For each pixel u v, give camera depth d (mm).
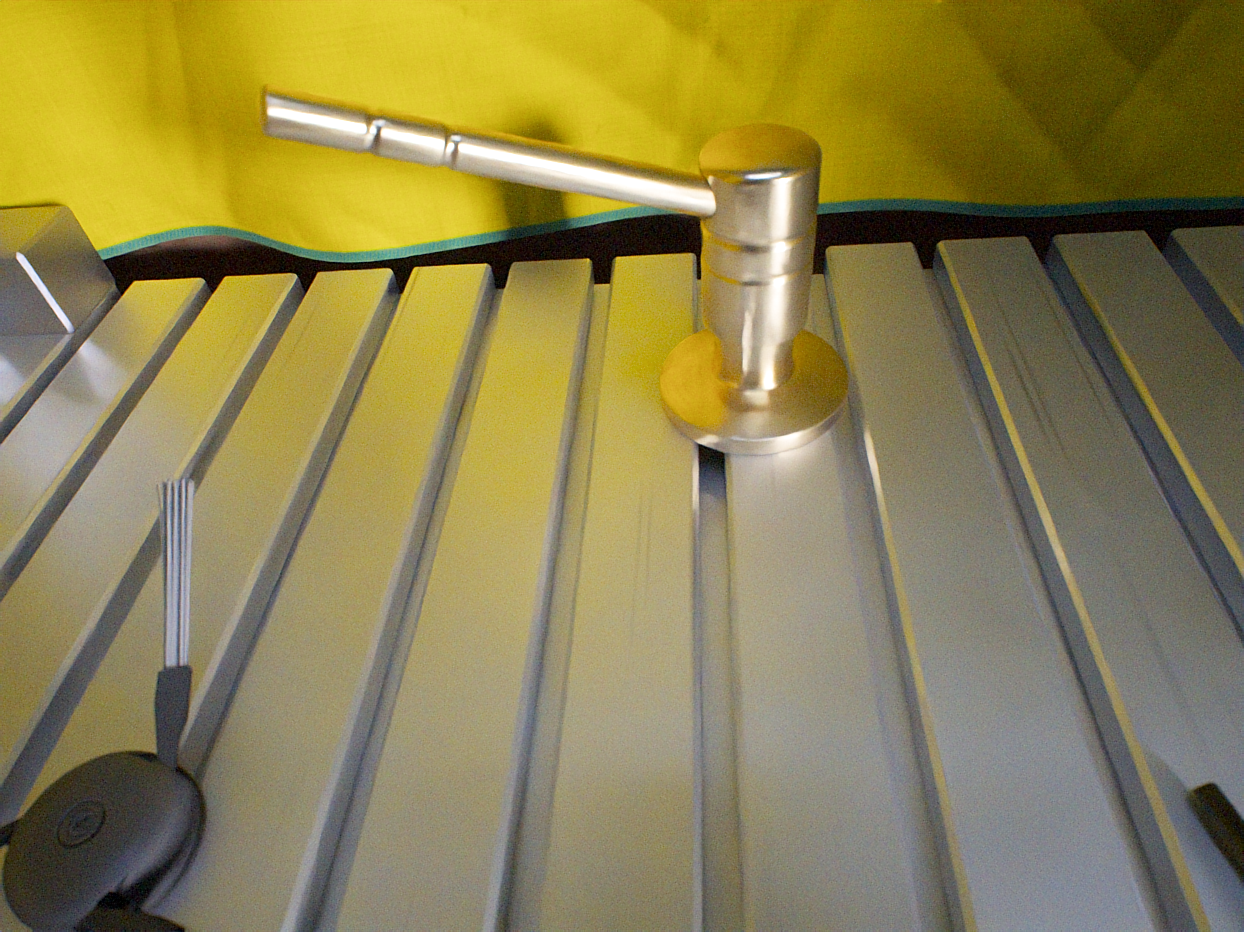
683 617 202
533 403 264
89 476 261
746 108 299
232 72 291
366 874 168
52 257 308
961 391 248
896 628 203
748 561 212
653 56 292
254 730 193
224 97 302
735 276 213
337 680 200
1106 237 295
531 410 261
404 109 294
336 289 323
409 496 241
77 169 333
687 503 228
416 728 189
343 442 260
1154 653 184
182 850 170
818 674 188
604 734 183
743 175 193
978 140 295
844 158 309
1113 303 269
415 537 236
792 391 241
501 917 166
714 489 247
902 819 176
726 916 167
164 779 174
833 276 297
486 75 289
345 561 226
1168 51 266
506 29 279
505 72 289
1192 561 199
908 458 231
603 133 311
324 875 177
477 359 302
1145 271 279
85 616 222
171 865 167
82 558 237
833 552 212
